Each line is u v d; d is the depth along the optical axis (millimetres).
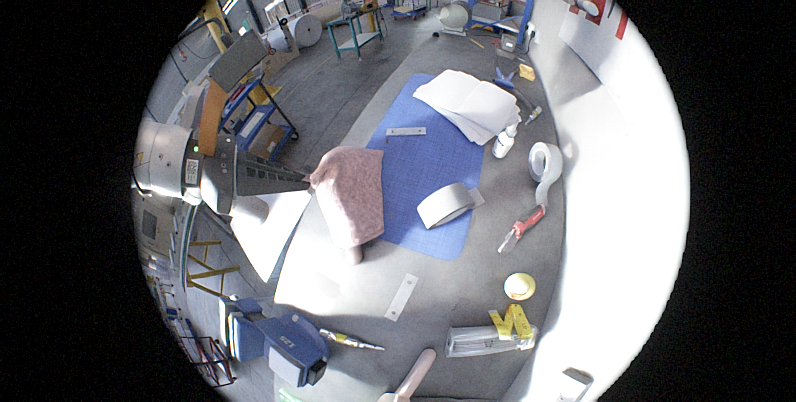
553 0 220
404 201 358
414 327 262
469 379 198
